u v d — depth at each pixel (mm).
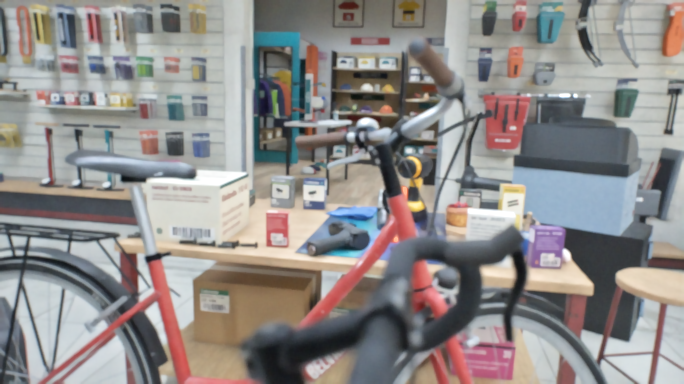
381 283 442
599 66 3523
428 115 966
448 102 924
